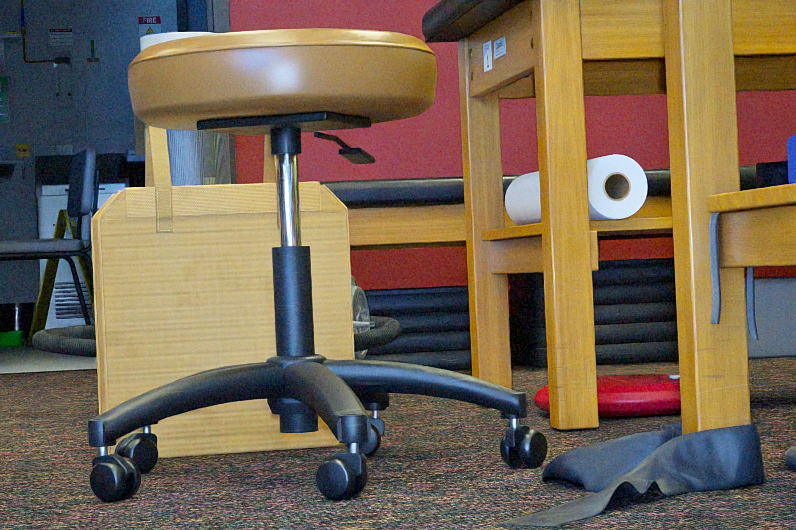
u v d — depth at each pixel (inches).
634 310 198.84
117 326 114.21
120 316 114.26
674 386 129.09
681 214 88.52
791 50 123.09
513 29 129.35
